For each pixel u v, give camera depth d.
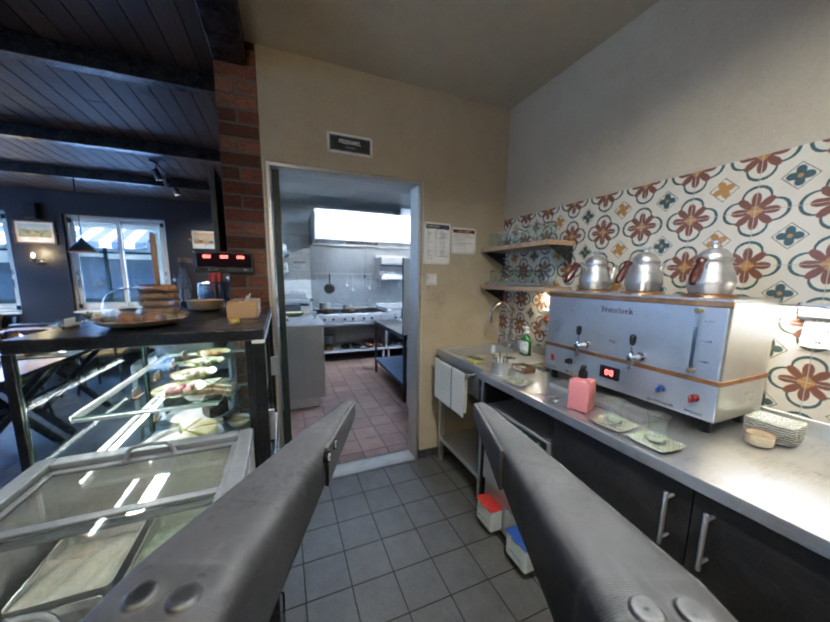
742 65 1.190
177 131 2.754
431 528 1.797
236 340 1.065
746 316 1.027
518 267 2.360
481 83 2.050
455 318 2.440
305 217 5.474
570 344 1.556
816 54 1.028
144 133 2.798
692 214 1.353
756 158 1.165
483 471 1.841
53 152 3.248
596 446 1.141
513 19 1.542
